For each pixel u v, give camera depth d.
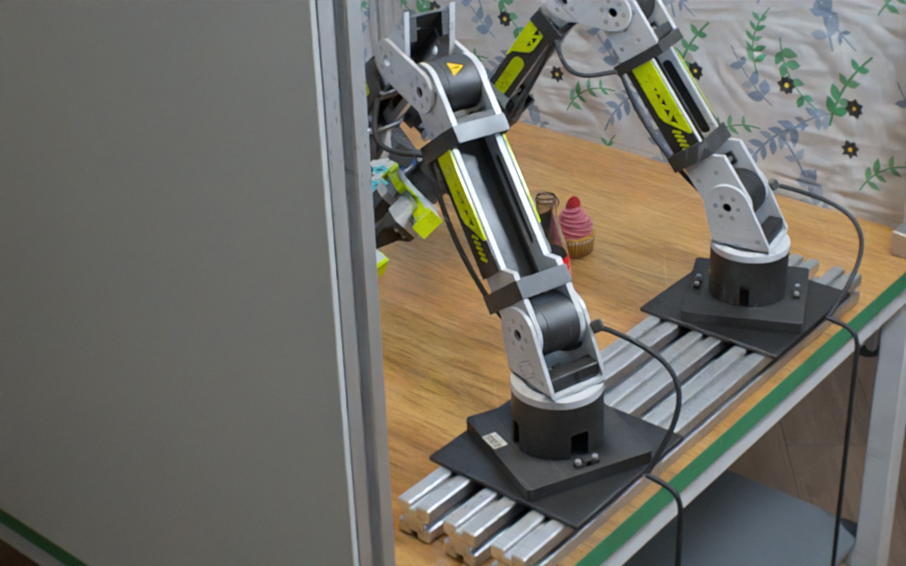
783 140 2.049
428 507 1.356
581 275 1.865
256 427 1.073
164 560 1.243
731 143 1.660
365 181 0.952
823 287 1.735
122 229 1.091
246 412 1.074
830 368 1.772
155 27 0.972
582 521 1.326
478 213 1.381
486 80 1.411
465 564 1.342
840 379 3.007
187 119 0.987
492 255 1.375
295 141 0.921
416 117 1.800
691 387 1.544
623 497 1.412
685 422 1.483
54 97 1.085
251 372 1.050
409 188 1.789
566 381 1.367
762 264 1.635
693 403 1.515
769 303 1.662
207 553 1.190
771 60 2.014
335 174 0.926
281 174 0.943
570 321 1.375
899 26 1.872
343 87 0.920
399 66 1.422
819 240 1.953
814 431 2.833
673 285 1.742
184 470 1.164
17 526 1.428
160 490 1.202
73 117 1.078
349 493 1.030
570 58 2.243
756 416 1.598
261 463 1.087
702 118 1.672
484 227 1.380
